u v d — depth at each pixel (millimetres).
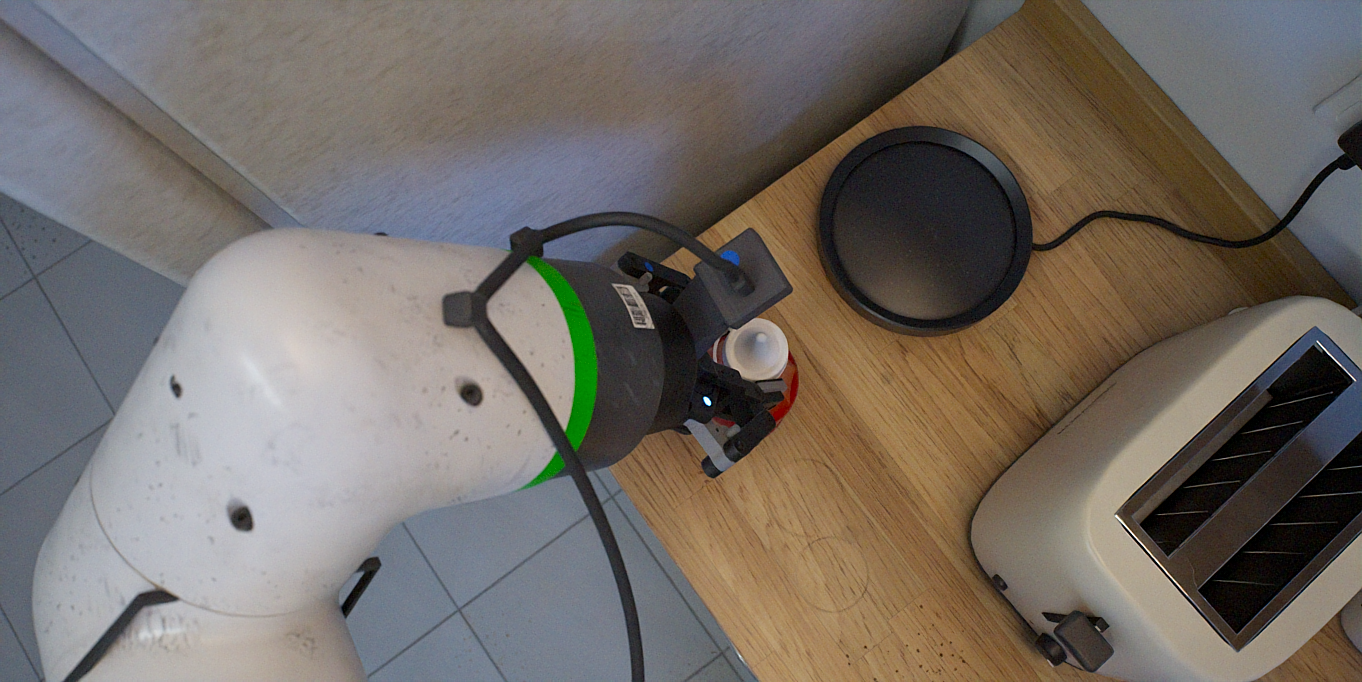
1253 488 536
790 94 748
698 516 720
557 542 1594
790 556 713
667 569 1584
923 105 798
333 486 277
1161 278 764
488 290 304
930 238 754
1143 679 565
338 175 437
